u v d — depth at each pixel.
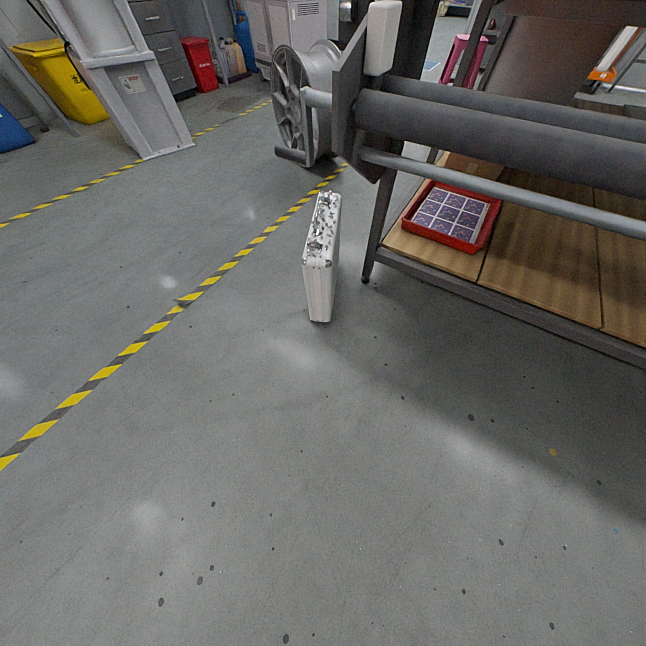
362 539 0.614
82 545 0.597
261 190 1.492
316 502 0.653
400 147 0.592
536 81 1.561
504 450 0.731
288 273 1.114
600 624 0.543
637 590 0.574
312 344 0.915
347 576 0.577
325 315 0.899
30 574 0.568
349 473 0.691
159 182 1.519
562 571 0.589
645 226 0.335
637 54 2.497
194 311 0.987
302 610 0.545
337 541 0.611
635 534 0.630
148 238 1.227
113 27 1.265
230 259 1.156
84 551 0.591
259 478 0.680
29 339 0.902
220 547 0.600
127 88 1.443
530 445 0.740
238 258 1.160
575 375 0.868
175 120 1.647
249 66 2.864
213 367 0.857
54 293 1.022
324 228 0.718
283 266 1.138
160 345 0.900
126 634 0.521
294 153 0.479
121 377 0.830
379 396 0.813
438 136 0.327
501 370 0.873
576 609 0.555
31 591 0.553
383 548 0.605
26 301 0.997
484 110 0.349
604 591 0.572
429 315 1.000
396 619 0.541
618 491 0.680
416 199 0.990
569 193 1.133
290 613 0.543
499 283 0.810
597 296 0.788
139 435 0.733
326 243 0.683
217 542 0.605
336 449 0.723
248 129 1.993
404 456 0.717
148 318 0.964
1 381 0.814
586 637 0.532
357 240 1.252
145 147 1.631
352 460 0.709
